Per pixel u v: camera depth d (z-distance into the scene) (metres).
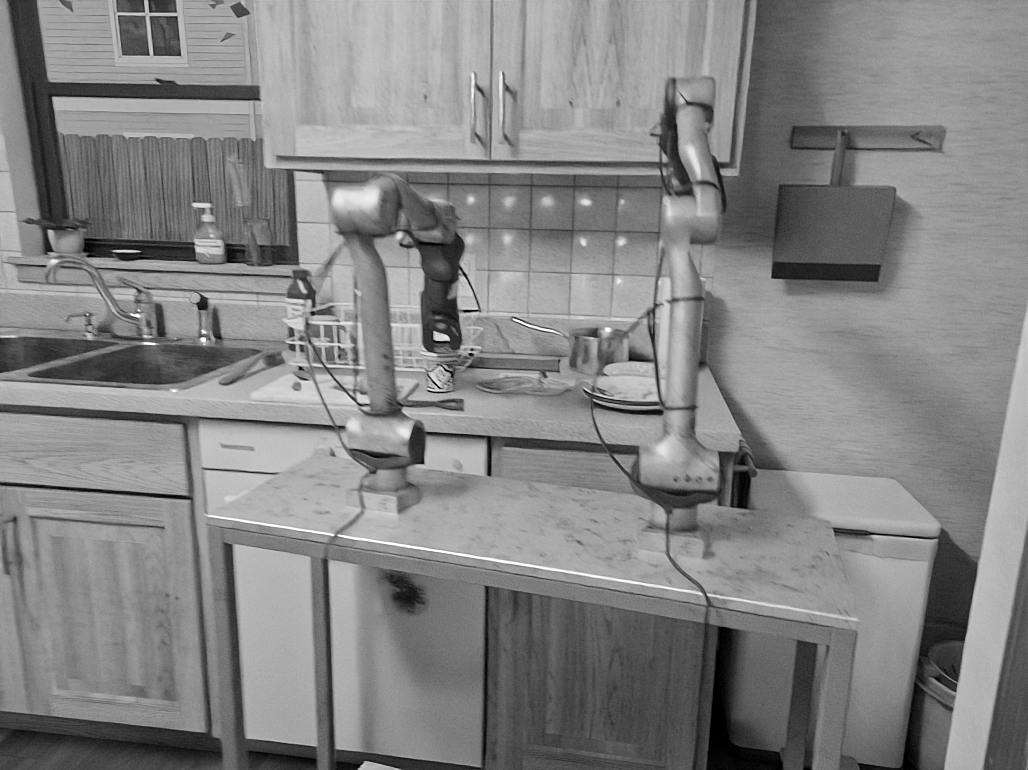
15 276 2.194
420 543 1.042
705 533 1.062
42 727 1.887
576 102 1.543
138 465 1.561
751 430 1.972
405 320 1.907
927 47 1.710
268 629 1.621
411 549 1.032
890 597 1.682
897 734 1.756
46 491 1.610
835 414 1.930
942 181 1.768
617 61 1.513
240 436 1.516
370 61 1.587
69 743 1.852
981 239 1.785
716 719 1.974
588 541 1.059
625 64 1.512
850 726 1.769
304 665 1.629
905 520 1.648
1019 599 0.657
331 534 1.066
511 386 1.595
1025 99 1.706
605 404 1.451
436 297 1.360
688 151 1.024
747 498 1.588
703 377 1.774
